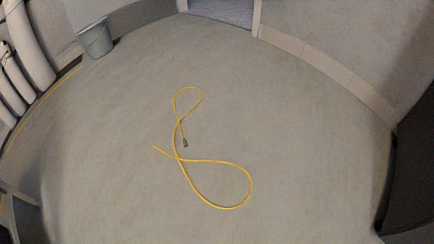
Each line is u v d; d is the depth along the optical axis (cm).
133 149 42.6
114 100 55.4
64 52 81.0
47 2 33.1
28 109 60.1
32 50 41.2
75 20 60.1
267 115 49.5
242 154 41.8
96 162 39.4
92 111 52.4
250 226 30.9
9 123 40.5
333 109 51.3
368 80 47.0
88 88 62.5
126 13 91.0
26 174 30.3
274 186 36.3
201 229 30.6
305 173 37.8
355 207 29.8
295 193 34.8
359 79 50.5
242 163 40.3
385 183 31.6
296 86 58.3
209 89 56.8
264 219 31.7
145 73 64.9
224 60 68.5
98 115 50.9
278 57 71.4
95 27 63.7
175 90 56.9
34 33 40.1
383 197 28.9
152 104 53.1
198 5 149.2
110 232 27.6
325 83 60.6
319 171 37.8
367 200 30.0
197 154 41.9
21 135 44.1
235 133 45.7
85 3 57.4
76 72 76.6
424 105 19.6
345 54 50.4
